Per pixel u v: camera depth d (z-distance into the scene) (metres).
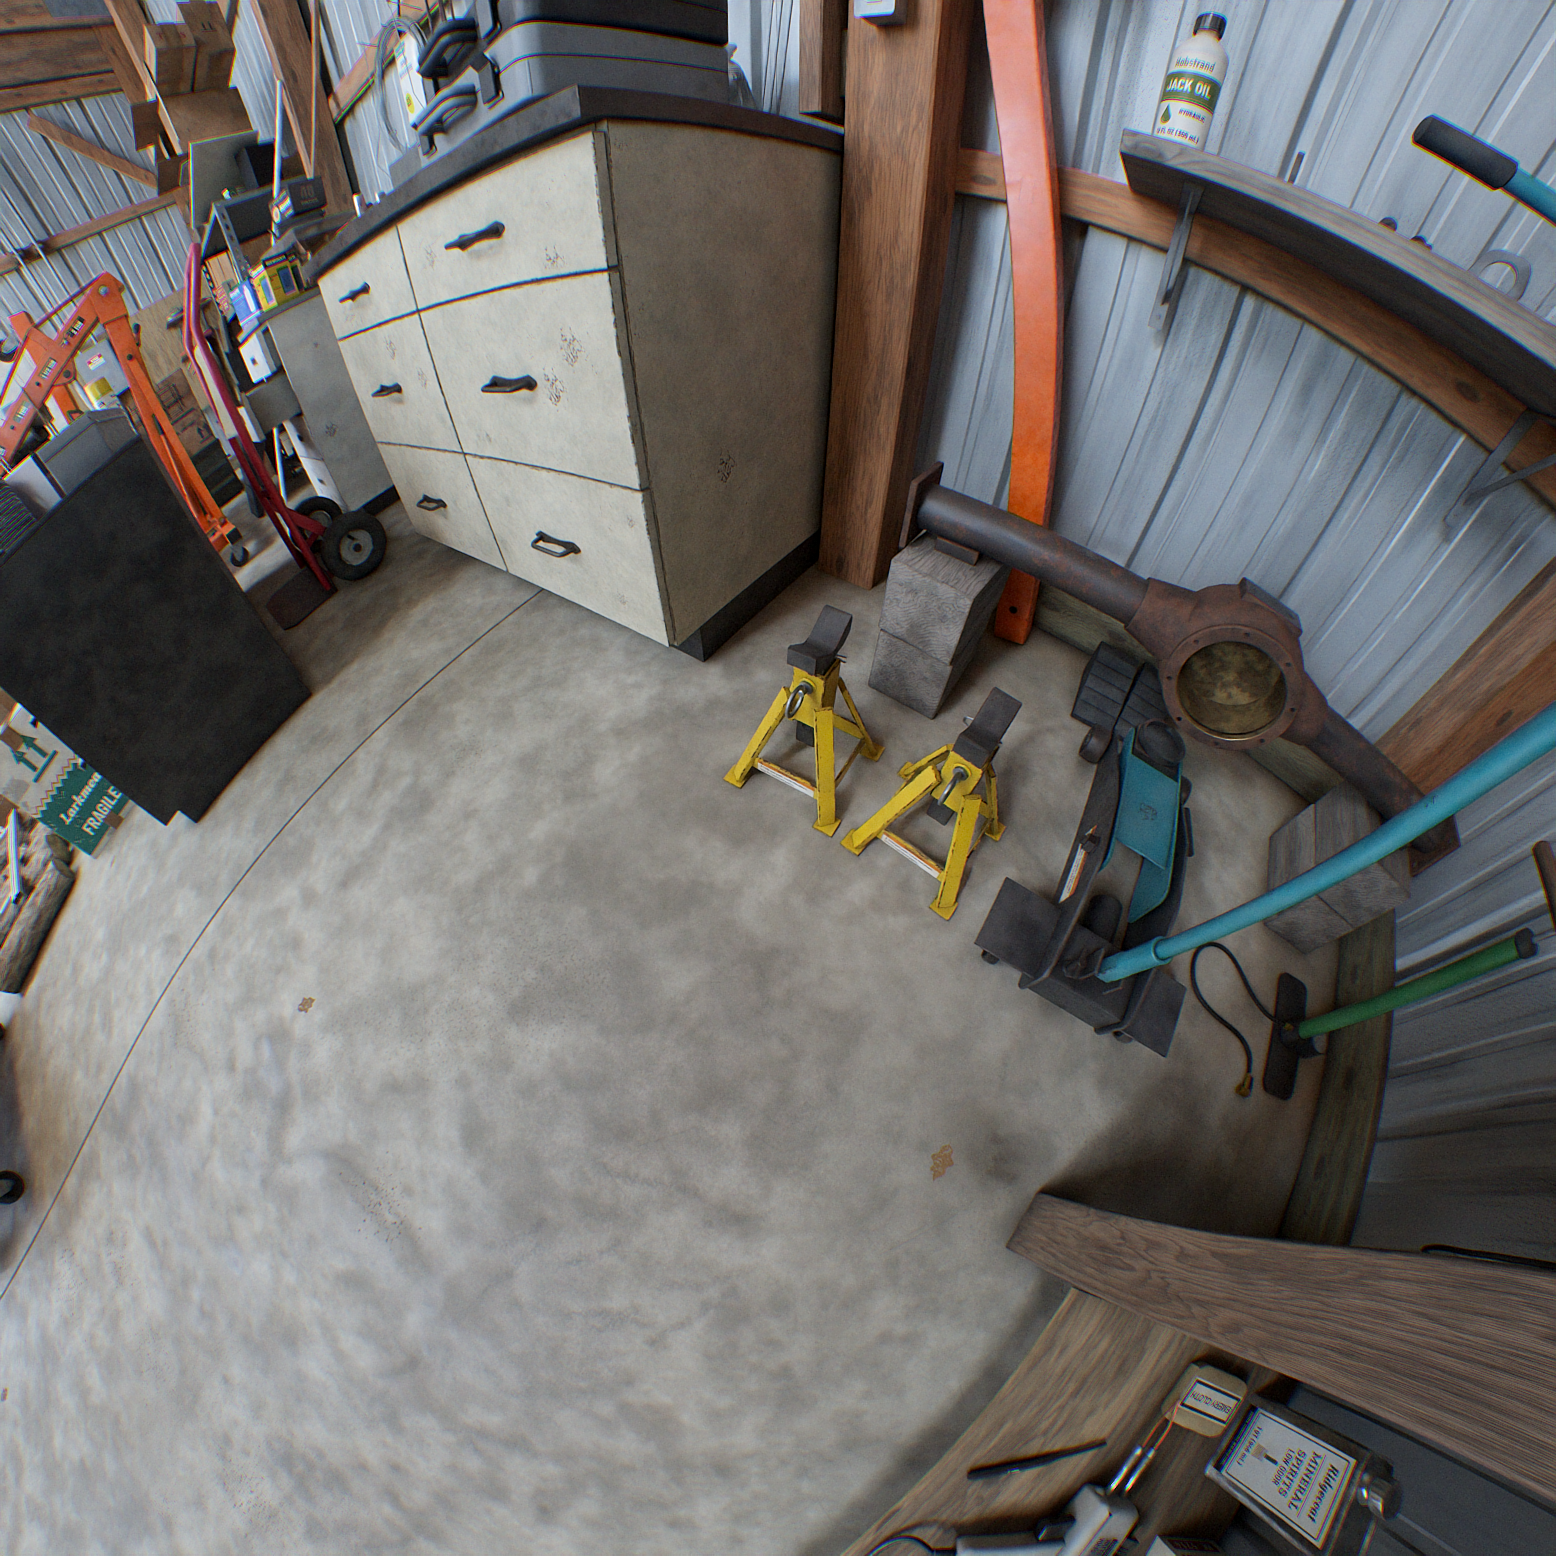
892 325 0.632
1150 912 0.632
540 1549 0.203
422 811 0.834
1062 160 0.328
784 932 0.729
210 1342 0.270
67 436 0.240
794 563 1.085
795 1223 0.529
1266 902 0.299
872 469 0.877
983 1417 0.255
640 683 0.972
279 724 0.952
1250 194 0.148
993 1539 0.143
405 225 0.367
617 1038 0.652
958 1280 0.474
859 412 0.797
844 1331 0.447
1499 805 0.313
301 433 1.135
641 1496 0.287
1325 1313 0.093
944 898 0.725
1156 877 0.639
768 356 0.640
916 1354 0.420
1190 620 0.540
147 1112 0.475
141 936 0.665
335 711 0.970
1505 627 0.268
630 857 0.790
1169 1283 0.230
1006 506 0.942
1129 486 0.730
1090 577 0.612
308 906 0.734
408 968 0.690
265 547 1.514
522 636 1.057
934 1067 0.627
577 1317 0.450
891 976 0.693
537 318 0.458
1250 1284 0.160
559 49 0.162
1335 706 0.676
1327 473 0.436
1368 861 0.200
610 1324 0.448
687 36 0.198
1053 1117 0.578
